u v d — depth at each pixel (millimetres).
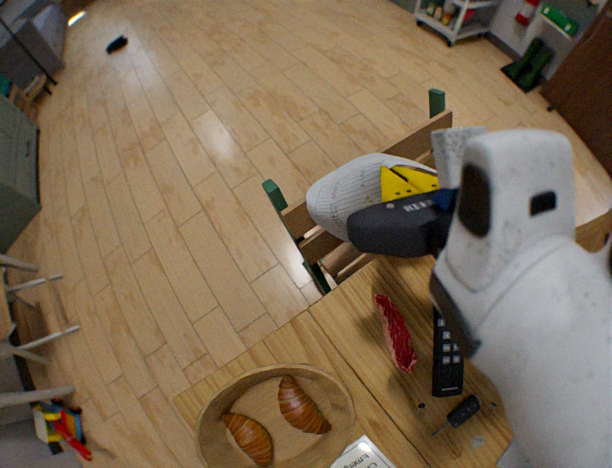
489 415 381
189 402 397
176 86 1560
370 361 417
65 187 1373
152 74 1623
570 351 67
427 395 398
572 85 1239
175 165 1372
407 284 451
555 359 71
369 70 1552
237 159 1369
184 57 1657
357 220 198
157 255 1234
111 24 2030
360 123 1423
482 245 108
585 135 1383
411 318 435
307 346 425
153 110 1505
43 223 1304
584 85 1149
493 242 102
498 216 98
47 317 1132
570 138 1445
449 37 1538
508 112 1479
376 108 1455
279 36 1679
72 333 1114
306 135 1402
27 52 1222
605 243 642
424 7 1704
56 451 840
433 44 1663
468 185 110
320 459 328
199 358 1104
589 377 56
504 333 97
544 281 89
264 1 1874
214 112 1470
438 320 411
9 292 884
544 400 69
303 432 380
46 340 930
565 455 52
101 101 1585
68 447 910
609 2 569
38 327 1112
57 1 1969
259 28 1724
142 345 1112
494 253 103
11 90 1185
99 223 1289
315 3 1835
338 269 751
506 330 96
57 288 1183
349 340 427
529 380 79
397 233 184
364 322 435
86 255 1238
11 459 511
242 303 1171
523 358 86
